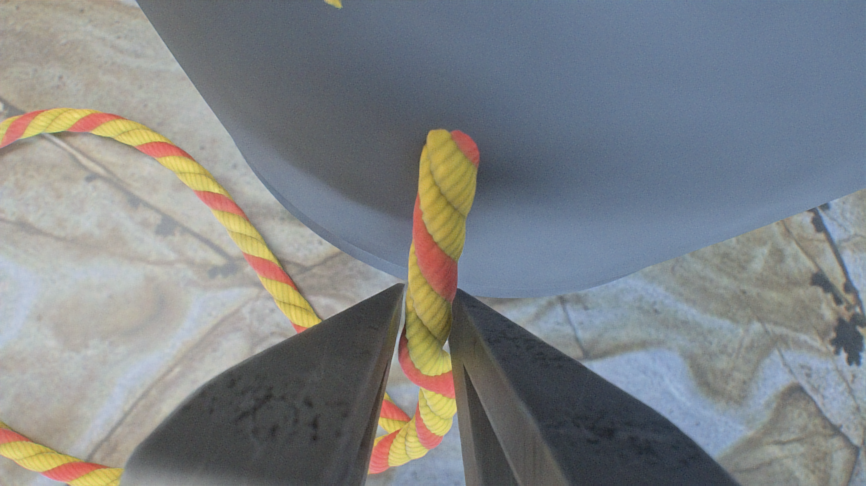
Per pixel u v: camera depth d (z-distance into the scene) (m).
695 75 0.059
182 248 0.229
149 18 0.125
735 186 0.089
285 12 0.072
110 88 0.243
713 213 0.106
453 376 0.123
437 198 0.097
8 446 0.195
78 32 0.248
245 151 0.186
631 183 0.091
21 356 0.212
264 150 0.151
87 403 0.211
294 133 0.118
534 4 0.054
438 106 0.080
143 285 0.224
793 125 0.066
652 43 0.055
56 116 0.228
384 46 0.070
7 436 0.197
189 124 0.242
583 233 0.123
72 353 0.215
